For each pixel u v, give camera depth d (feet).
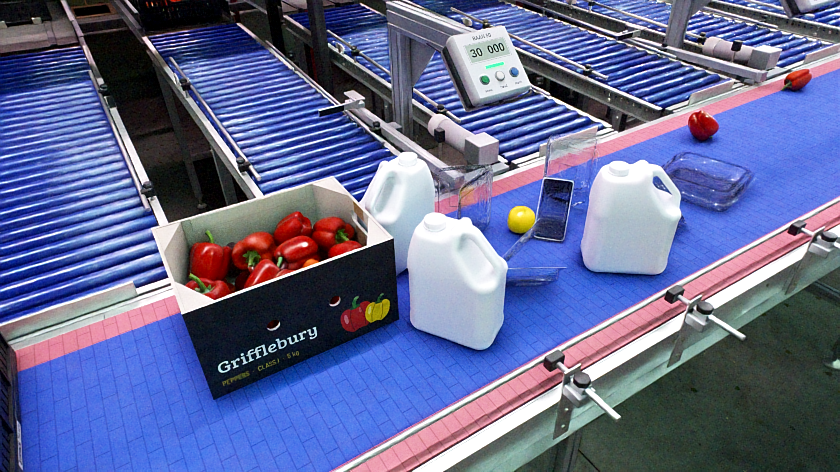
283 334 3.458
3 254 4.732
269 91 7.419
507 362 3.605
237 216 3.959
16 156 6.050
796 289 4.835
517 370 3.299
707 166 5.678
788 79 7.167
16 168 5.787
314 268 3.328
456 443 3.145
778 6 10.061
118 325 3.991
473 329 3.538
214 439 3.198
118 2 11.006
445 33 5.233
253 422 3.282
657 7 10.629
